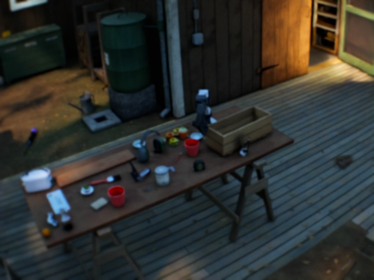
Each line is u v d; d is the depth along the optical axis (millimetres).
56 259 2988
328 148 4492
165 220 3497
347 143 4591
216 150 3057
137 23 4672
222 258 3094
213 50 5129
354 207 3590
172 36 4675
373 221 3398
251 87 5760
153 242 3257
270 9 5445
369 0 5942
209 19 4927
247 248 3190
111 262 3018
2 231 3195
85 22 5856
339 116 5155
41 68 6540
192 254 3134
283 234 3325
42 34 6351
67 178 2733
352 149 4458
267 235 3316
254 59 5611
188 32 4809
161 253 3137
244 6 5185
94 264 2468
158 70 5238
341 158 4305
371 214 3486
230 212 3212
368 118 5089
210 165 2928
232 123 3243
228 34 5195
